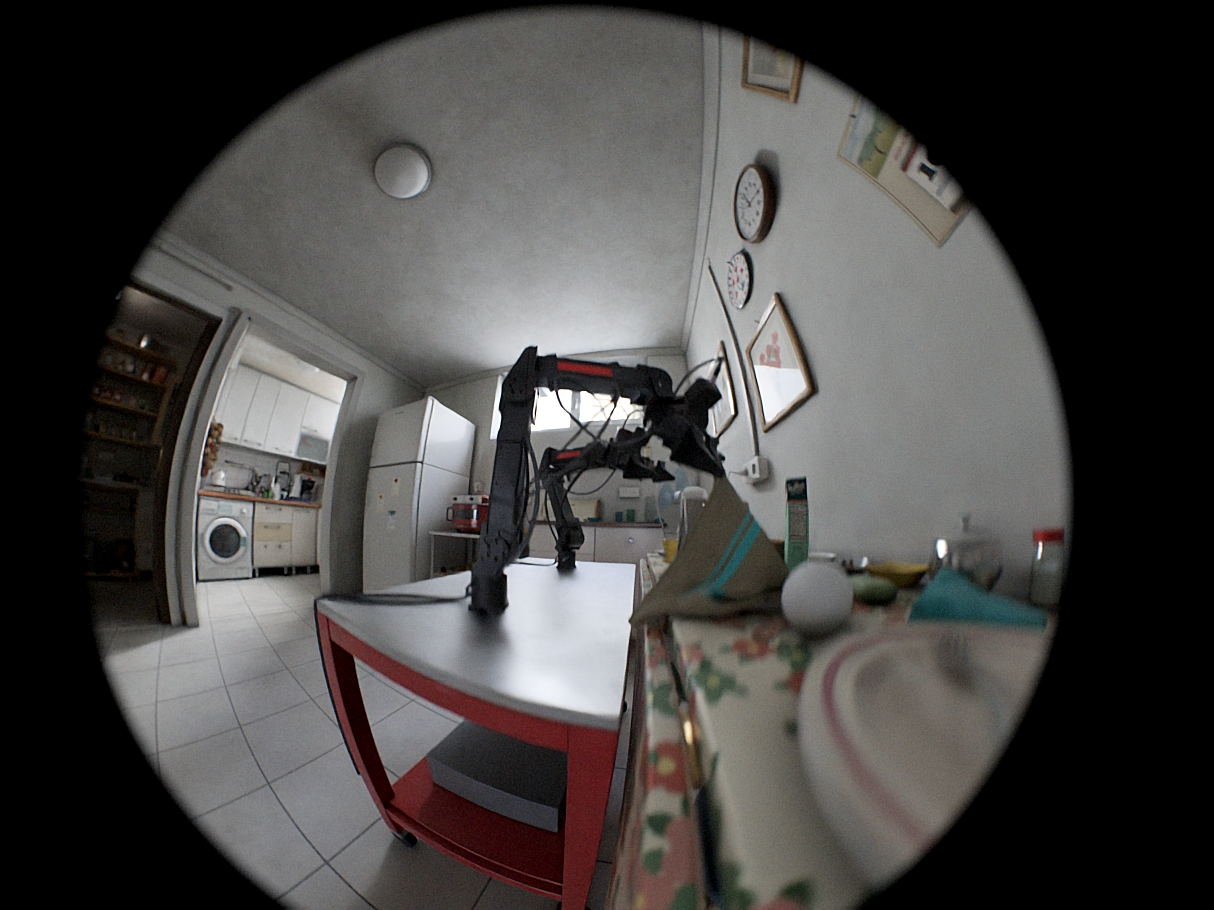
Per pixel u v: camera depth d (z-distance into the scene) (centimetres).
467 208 73.0
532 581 60.4
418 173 44.9
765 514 76.2
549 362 40.2
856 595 16.8
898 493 22.5
